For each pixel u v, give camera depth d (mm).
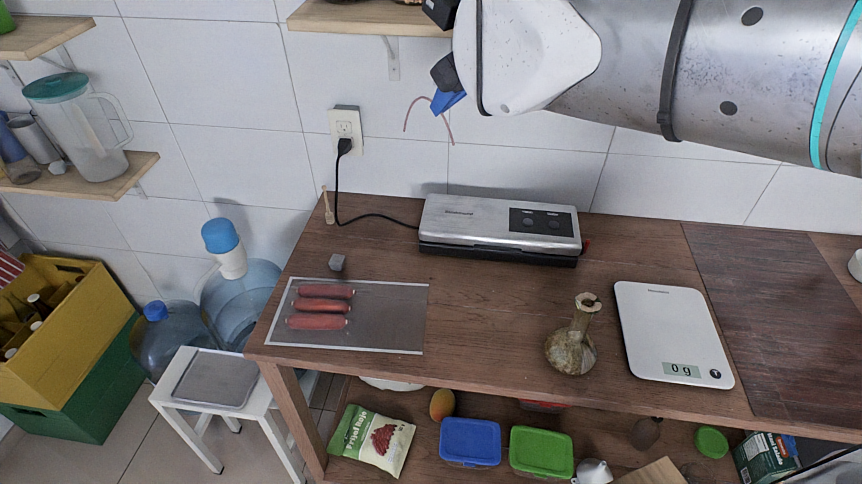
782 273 961
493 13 301
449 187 1136
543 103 314
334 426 1425
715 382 768
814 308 894
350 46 929
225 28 945
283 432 1641
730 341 843
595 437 1361
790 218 1043
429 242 998
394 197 1176
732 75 206
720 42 207
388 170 1130
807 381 783
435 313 905
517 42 292
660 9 228
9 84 1131
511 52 299
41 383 1360
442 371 812
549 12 271
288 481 1521
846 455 400
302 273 990
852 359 812
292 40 940
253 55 976
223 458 1579
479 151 1051
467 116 995
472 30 323
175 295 1672
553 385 789
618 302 894
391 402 1453
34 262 1588
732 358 819
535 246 946
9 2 981
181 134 1154
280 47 954
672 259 999
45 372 1368
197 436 1377
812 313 886
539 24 274
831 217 1025
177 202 1329
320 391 1753
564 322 884
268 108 1061
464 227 976
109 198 1077
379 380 1449
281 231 1344
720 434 1339
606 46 253
